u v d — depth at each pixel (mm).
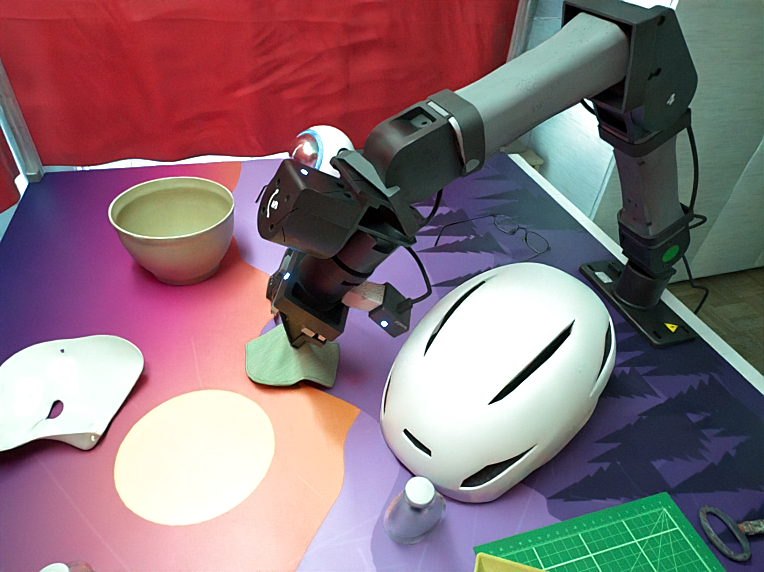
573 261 841
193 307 694
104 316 669
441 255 829
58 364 576
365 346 659
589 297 535
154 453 522
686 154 1563
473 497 490
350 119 1069
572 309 505
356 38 972
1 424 528
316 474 516
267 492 498
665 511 508
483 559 444
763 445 581
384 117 1085
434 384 479
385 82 1037
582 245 881
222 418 560
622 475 539
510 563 440
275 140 1055
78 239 796
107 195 902
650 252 649
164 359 619
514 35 1031
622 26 418
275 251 806
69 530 458
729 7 1280
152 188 741
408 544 469
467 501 495
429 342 510
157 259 658
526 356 464
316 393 595
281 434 549
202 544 456
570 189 1699
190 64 930
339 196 415
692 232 1822
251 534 466
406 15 969
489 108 417
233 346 644
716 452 570
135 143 994
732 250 1974
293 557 453
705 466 555
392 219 462
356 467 525
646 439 577
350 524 479
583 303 520
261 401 581
